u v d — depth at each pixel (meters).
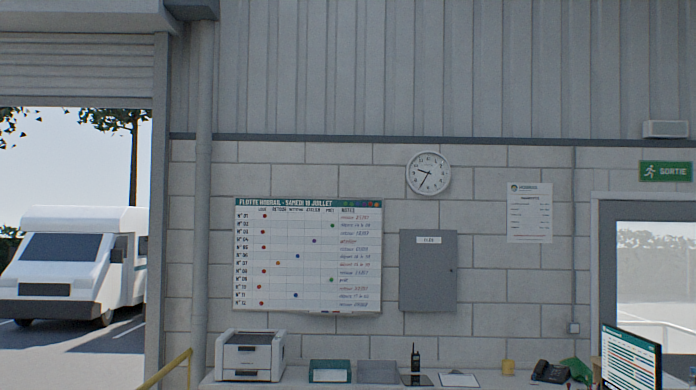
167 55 3.971
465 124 4.093
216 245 4.016
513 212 4.013
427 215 4.018
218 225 4.021
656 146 4.026
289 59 4.118
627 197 4.004
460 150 4.035
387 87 4.128
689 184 4.019
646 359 2.565
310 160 4.037
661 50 4.109
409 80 4.107
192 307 3.890
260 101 4.106
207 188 3.924
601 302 3.988
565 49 4.134
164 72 3.966
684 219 4.010
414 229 3.921
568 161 4.030
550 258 4.002
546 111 4.094
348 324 3.988
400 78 4.108
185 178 4.036
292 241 3.999
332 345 3.983
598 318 3.982
